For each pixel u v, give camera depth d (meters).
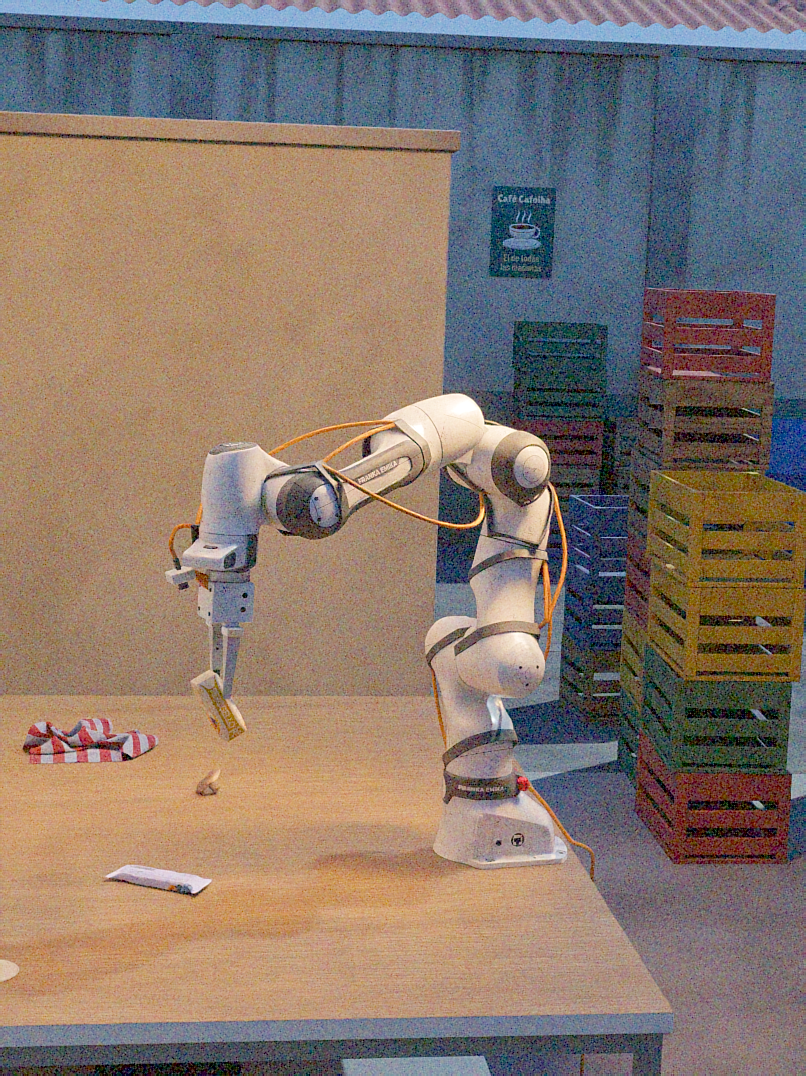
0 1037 2.221
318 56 10.689
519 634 2.795
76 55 10.561
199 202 4.469
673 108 10.874
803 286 11.189
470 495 11.210
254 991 2.346
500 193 10.914
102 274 4.476
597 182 10.965
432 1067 3.491
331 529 2.531
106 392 4.525
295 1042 2.280
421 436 2.659
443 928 2.588
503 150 10.881
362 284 4.539
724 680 5.316
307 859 2.861
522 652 2.773
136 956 2.448
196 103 10.611
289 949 2.490
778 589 5.287
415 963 2.456
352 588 4.667
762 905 5.075
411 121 10.802
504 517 2.829
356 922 2.599
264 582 4.643
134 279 4.485
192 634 4.648
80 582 4.599
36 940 2.493
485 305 11.026
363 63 10.720
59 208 4.440
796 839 5.673
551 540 10.717
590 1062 4.044
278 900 2.676
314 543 4.638
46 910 2.606
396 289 4.549
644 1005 2.344
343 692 4.711
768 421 5.805
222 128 4.425
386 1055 2.298
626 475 10.691
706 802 5.912
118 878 2.733
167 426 4.553
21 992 2.319
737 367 5.772
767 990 4.481
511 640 2.784
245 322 4.528
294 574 4.647
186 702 3.824
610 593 6.972
